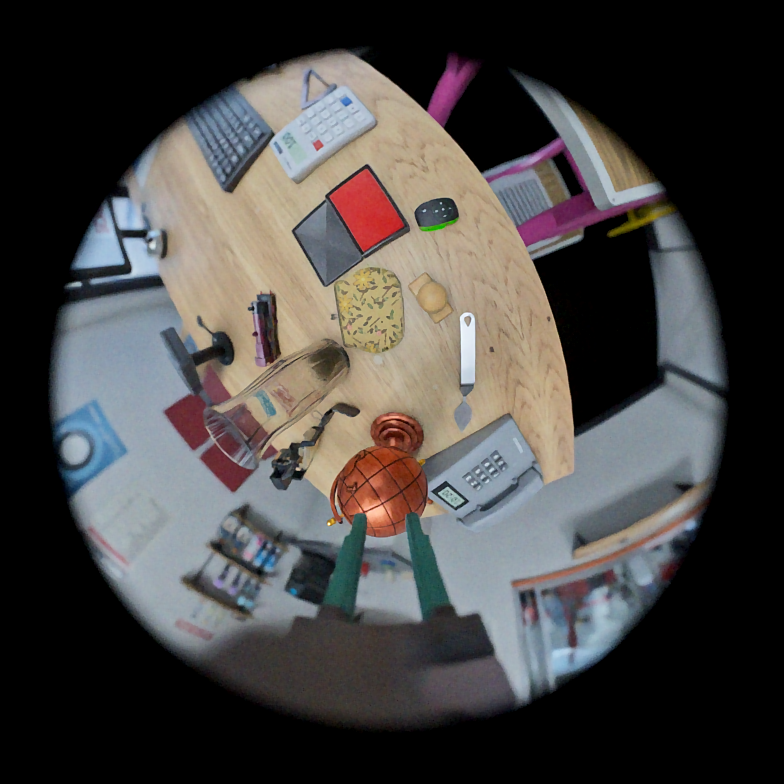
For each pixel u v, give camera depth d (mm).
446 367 267
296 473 379
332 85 83
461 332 234
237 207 195
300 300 262
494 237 174
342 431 370
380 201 169
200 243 231
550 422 268
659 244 371
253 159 147
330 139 127
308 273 240
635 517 466
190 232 220
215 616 555
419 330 251
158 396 950
